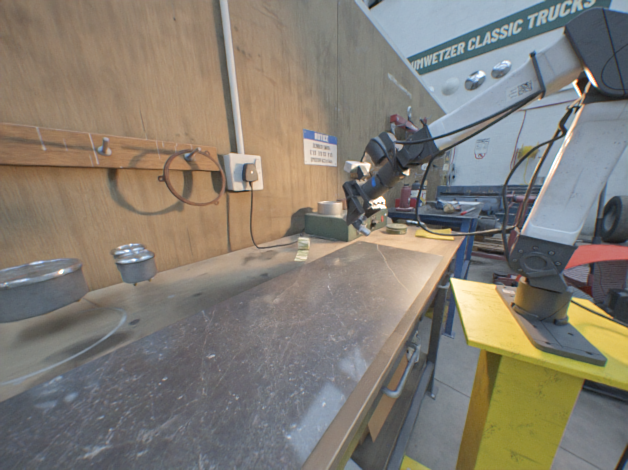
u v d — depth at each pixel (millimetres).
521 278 376
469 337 328
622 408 996
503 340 321
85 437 193
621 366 275
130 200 502
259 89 711
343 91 1061
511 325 353
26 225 397
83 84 423
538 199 334
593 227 3771
